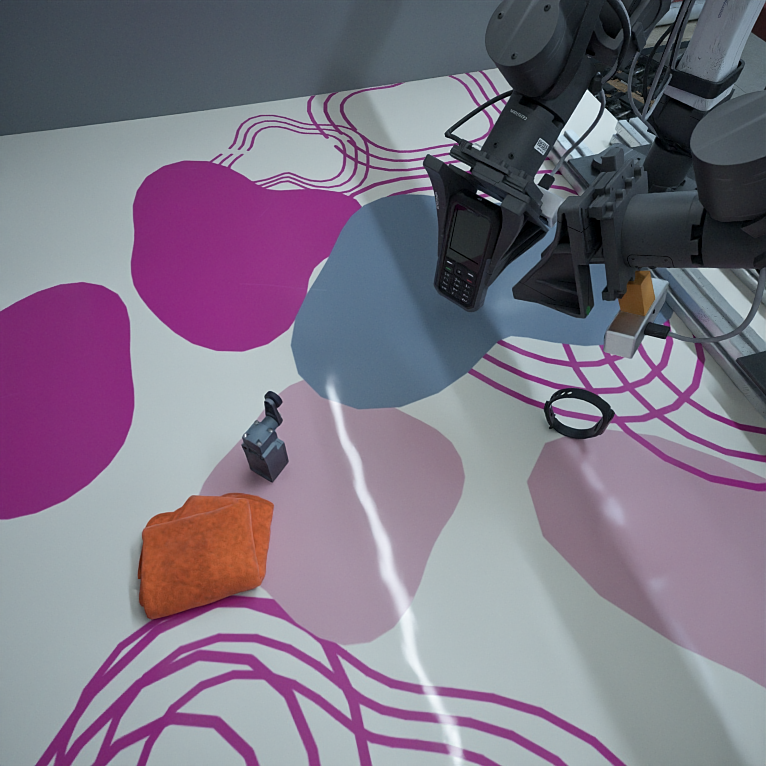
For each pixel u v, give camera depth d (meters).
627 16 0.442
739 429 0.674
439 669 0.519
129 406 0.675
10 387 0.688
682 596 0.562
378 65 1.080
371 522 0.598
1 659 0.519
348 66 1.064
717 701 0.511
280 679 0.512
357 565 0.572
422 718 0.497
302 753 0.481
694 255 0.428
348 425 0.666
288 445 0.649
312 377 0.705
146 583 0.532
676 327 0.765
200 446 0.646
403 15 1.024
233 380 0.700
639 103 2.278
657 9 0.474
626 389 0.704
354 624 0.540
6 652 0.522
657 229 0.425
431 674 0.517
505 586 0.563
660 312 0.780
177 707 0.499
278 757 0.479
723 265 0.416
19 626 0.535
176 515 0.586
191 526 0.557
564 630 0.541
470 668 0.520
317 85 1.074
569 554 0.583
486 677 0.516
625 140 0.974
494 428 0.668
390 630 0.537
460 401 0.689
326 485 0.621
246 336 0.741
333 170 0.953
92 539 0.583
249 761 0.478
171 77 0.989
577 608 0.553
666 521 0.606
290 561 0.573
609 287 0.466
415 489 0.621
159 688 0.507
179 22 0.929
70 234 0.847
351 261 0.827
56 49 0.910
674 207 0.419
